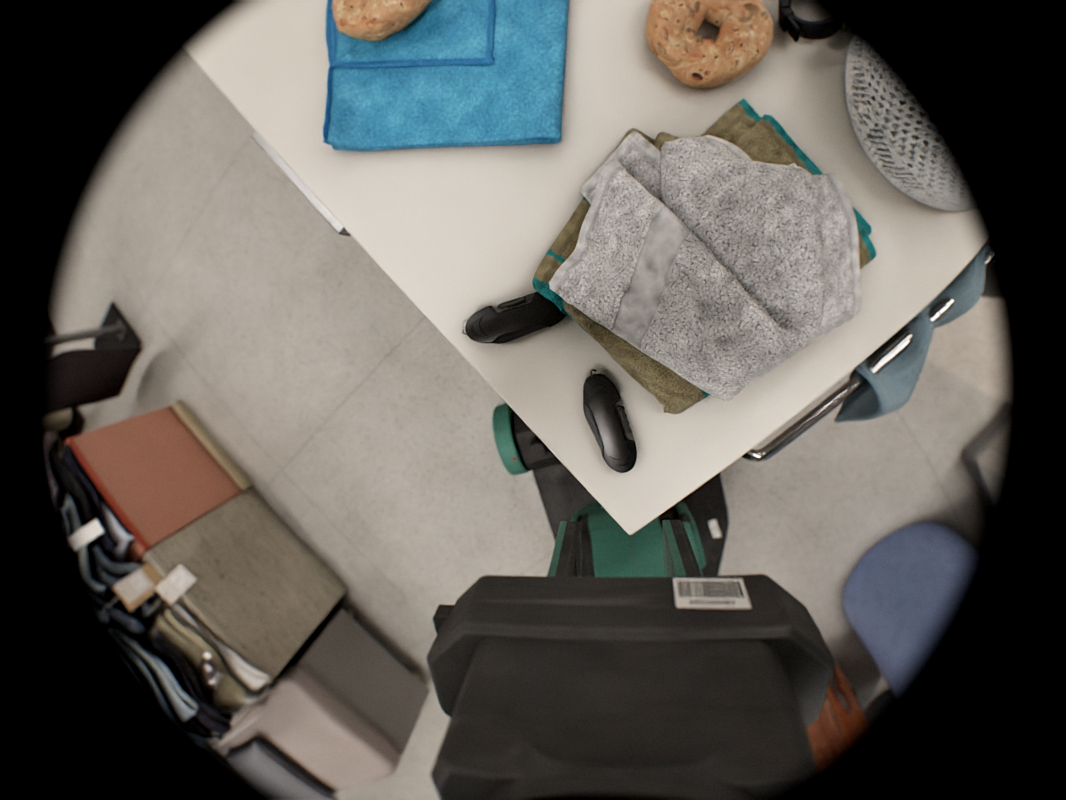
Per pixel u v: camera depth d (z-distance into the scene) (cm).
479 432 127.5
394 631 150.7
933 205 27.5
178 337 137.6
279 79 34.2
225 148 119.8
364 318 125.0
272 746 122.9
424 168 34.2
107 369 122.3
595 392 34.9
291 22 32.8
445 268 35.8
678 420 35.7
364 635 143.5
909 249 29.7
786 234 24.8
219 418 142.0
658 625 10.9
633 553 56.0
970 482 107.2
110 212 131.8
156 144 123.1
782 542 120.6
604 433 35.5
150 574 102.3
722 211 25.3
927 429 106.7
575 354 35.7
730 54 26.6
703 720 8.3
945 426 105.5
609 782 6.7
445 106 32.0
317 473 140.0
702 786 6.6
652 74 30.0
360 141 33.2
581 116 31.5
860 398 39.4
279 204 121.2
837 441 111.7
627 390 35.8
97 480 102.3
